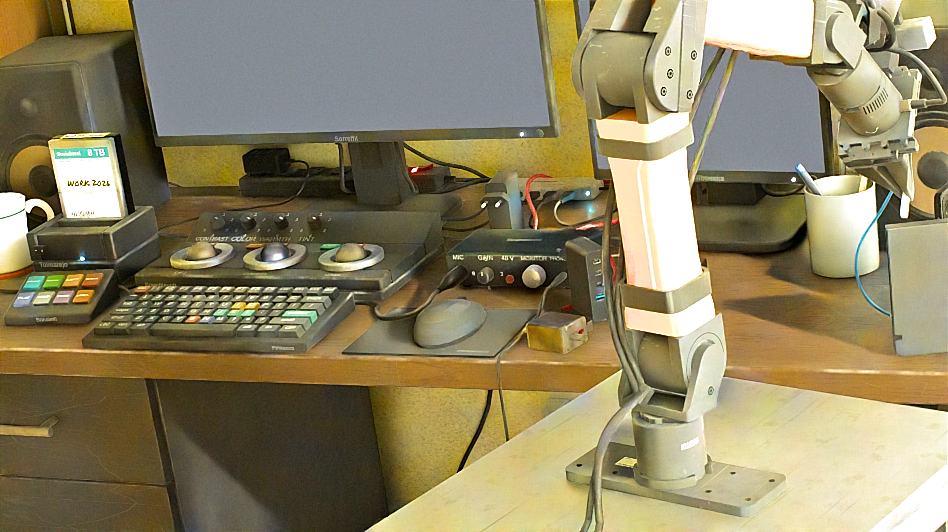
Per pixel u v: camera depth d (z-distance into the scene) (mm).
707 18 1656
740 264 2358
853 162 1933
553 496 1763
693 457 1720
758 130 2412
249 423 2666
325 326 2304
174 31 2708
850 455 1761
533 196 2696
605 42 1636
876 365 2005
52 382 2495
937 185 2259
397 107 2615
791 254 2368
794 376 2028
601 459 1670
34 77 2719
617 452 1811
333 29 2611
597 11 1657
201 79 2718
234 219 2644
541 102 2531
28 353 2415
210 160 3084
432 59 2570
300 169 2933
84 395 2482
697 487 1718
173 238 2788
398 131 2627
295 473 2784
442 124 2598
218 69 2702
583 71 1643
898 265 1985
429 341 2206
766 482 1709
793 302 2210
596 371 2116
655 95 1599
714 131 2441
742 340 2121
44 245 2614
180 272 2513
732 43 1707
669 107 1611
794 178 2411
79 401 2489
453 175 2927
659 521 1687
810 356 2051
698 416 1701
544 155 2858
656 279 1679
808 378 2022
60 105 2723
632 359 1717
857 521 1638
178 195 3009
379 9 2575
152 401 2451
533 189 2715
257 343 2284
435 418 3087
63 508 2561
